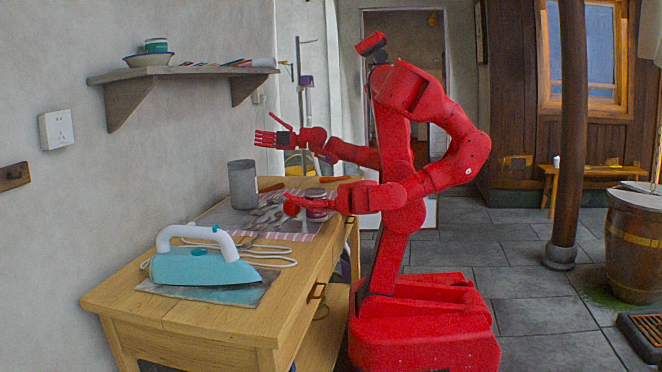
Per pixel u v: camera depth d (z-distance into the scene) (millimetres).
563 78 2134
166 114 1286
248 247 1124
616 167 3176
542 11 3139
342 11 4275
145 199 1180
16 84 671
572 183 2214
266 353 772
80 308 865
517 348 1675
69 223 851
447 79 4243
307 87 2032
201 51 1494
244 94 1764
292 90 4629
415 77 1060
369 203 1104
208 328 749
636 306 1789
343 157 1601
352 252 1984
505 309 2024
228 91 1753
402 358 1308
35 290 724
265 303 843
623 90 3132
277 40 4506
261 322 770
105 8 926
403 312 1440
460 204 3894
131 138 1105
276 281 942
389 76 1091
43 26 724
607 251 1933
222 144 1712
